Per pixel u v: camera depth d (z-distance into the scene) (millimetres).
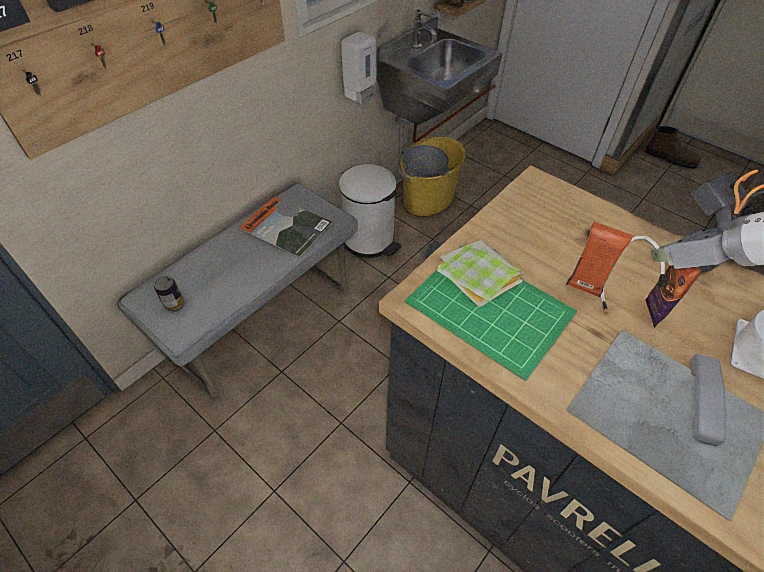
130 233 1640
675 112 3067
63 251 1495
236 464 1802
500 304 1101
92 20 1222
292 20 1690
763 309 1102
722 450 900
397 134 2538
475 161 2908
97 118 1353
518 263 1180
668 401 959
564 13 2518
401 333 1167
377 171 2232
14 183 1294
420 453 1554
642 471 878
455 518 1694
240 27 1538
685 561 945
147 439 1856
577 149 2912
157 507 1708
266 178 1988
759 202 2536
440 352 1056
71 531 1658
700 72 2799
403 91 2131
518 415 1036
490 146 2999
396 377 1334
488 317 1079
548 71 2752
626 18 2348
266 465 1801
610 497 987
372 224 2264
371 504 1720
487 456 1249
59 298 1566
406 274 2367
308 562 1608
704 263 804
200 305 1703
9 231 1347
